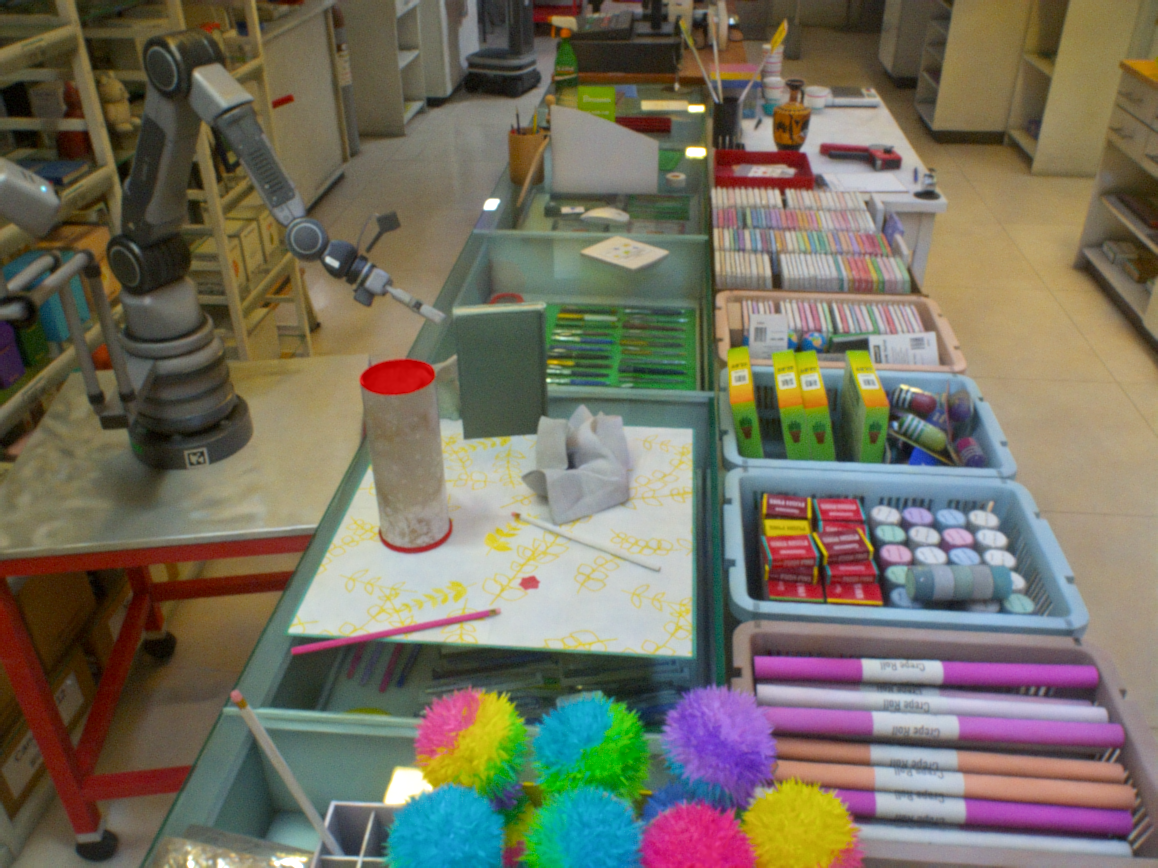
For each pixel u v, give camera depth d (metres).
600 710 0.726
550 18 3.379
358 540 1.320
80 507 1.614
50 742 1.732
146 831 1.973
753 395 1.571
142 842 1.952
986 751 1.125
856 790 1.081
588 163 2.477
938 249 4.560
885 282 2.039
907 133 6.195
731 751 0.737
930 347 1.818
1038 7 5.548
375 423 1.205
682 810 0.654
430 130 6.308
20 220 1.047
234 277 2.773
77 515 1.596
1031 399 3.399
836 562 1.310
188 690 2.291
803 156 2.746
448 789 0.678
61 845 1.947
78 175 2.065
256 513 1.598
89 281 1.378
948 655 1.191
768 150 2.927
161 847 0.871
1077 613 1.223
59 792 1.797
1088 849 1.016
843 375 1.746
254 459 1.731
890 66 7.145
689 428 1.555
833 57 8.109
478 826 0.658
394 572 1.264
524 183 2.561
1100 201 4.200
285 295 3.561
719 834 0.635
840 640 1.197
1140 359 3.642
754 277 2.060
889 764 1.079
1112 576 2.613
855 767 1.066
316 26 4.953
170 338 1.629
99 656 2.233
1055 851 1.017
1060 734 1.070
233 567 2.665
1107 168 4.127
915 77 7.138
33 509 1.610
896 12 7.015
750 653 1.173
